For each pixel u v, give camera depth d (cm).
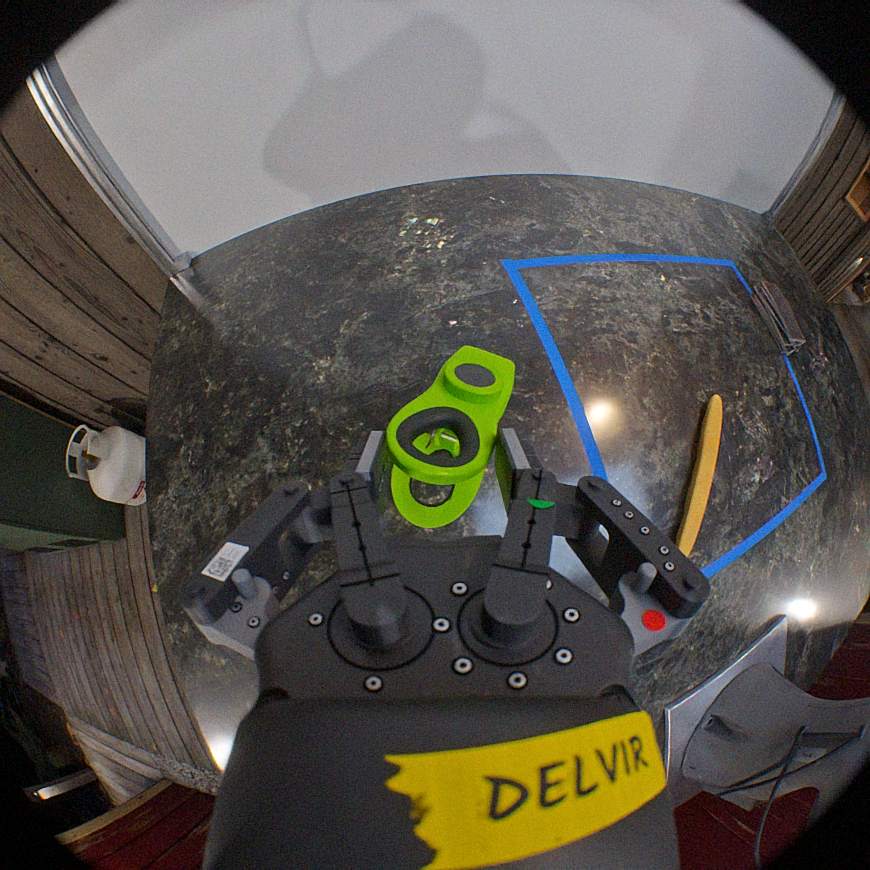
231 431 43.2
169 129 25.5
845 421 38.8
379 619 5.7
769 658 27.9
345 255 50.5
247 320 48.1
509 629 5.6
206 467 42.0
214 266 52.7
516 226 51.2
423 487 40.3
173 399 45.2
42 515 68.0
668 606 6.4
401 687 5.2
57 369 67.5
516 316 46.0
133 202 34.4
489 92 36.3
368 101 35.4
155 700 94.6
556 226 51.3
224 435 43.1
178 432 43.6
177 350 47.7
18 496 56.5
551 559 37.4
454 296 47.2
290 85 28.2
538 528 8.1
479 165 53.2
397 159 49.0
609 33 18.9
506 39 24.7
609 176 56.4
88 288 51.9
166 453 42.8
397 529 39.1
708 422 38.2
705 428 38.4
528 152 50.5
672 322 45.4
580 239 50.3
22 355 50.4
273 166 42.7
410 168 51.6
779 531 35.1
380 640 5.8
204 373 46.0
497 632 5.7
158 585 37.5
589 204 53.4
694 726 27.1
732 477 38.3
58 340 58.2
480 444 14.7
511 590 6.2
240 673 34.3
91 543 102.5
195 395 45.1
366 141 43.5
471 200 53.5
